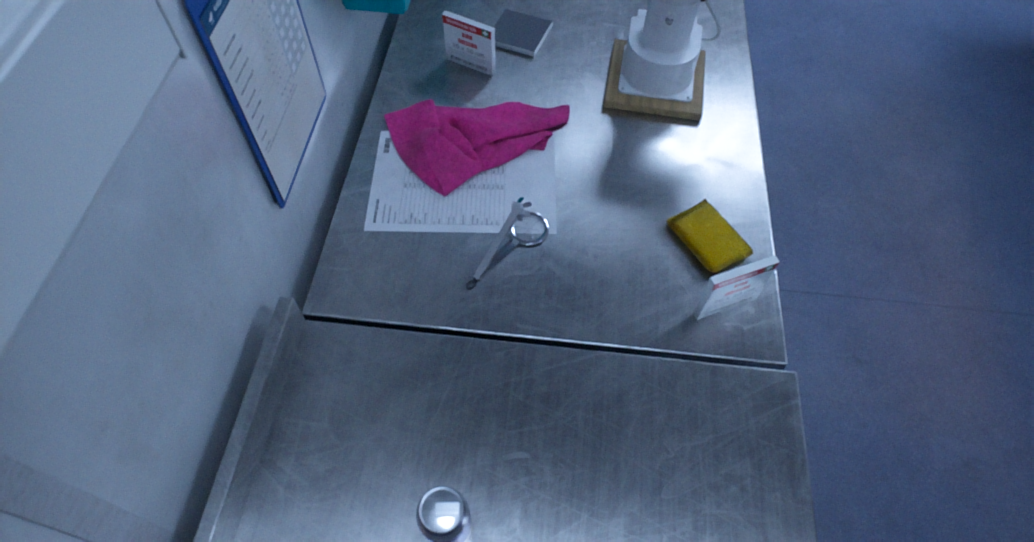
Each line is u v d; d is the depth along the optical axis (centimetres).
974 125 239.1
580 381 87.2
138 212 61.8
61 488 55.1
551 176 109.6
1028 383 185.3
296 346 89.7
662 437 83.2
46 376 52.4
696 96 117.6
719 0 135.4
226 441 83.9
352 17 115.4
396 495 79.2
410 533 76.9
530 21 129.4
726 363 93.3
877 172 226.8
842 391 183.5
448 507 65.8
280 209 93.5
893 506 167.0
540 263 100.4
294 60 90.6
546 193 107.6
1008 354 190.0
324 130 107.5
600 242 102.5
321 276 98.9
